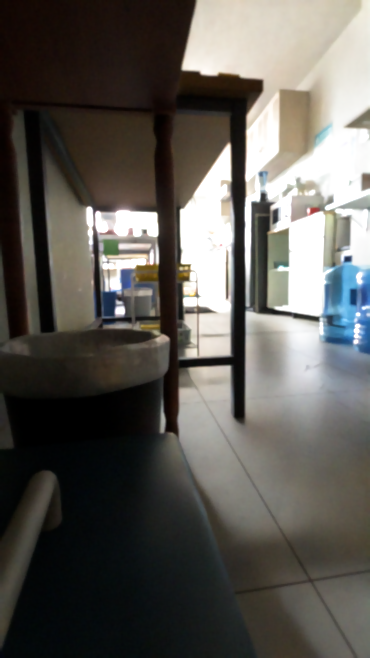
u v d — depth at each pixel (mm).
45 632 156
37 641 152
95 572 187
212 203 6256
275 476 598
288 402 960
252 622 343
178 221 1855
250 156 4193
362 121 1659
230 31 2780
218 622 159
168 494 255
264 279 3590
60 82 492
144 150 1046
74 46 418
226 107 759
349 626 337
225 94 742
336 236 2443
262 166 3846
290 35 2838
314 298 2626
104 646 149
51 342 538
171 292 622
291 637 328
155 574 185
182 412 901
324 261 2499
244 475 603
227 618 160
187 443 727
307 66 3254
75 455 316
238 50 3010
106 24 384
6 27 385
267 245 3546
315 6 2542
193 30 2761
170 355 637
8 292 579
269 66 3243
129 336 564
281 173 4057
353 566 408
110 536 214
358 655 311
